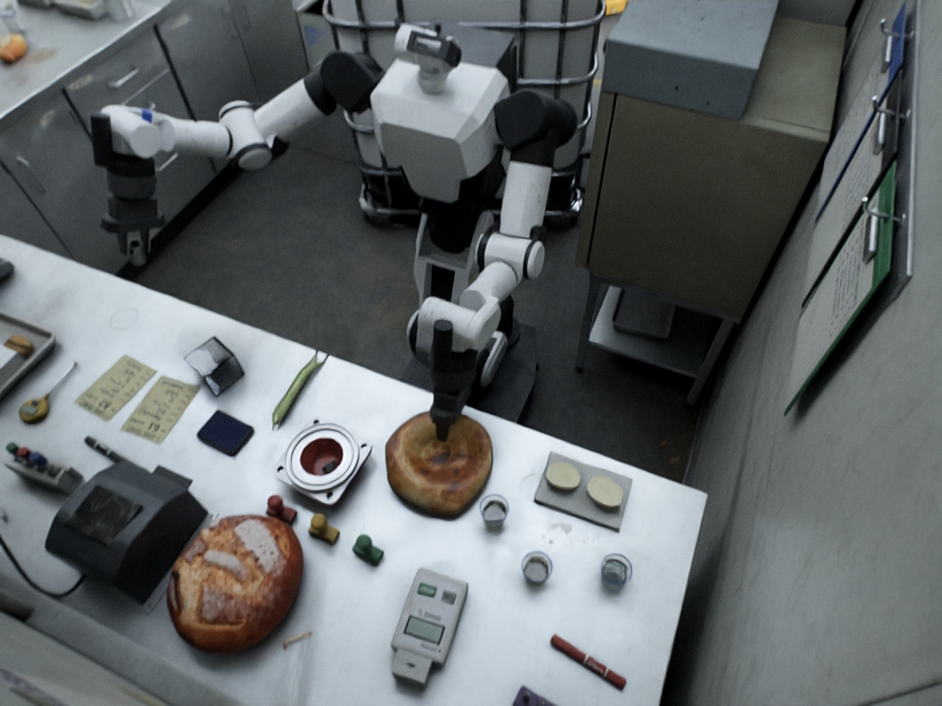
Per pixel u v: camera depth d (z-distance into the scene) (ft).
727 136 4.972
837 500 2.383
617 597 3.675
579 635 3.557
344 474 3.966
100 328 4.927
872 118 3.557
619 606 3.645
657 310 8.047
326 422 4.217
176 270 9.383
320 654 3.520
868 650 1.778
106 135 3.926
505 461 4.203
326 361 4.706
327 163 10.814
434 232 5.329
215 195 10.325
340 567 3.805
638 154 5.419
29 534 3.955
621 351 7.693
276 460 4.233
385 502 4.046
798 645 2.289
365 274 9.271
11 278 5.258
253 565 3.488
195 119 9.217
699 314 8.011
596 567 3.780
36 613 2.786
